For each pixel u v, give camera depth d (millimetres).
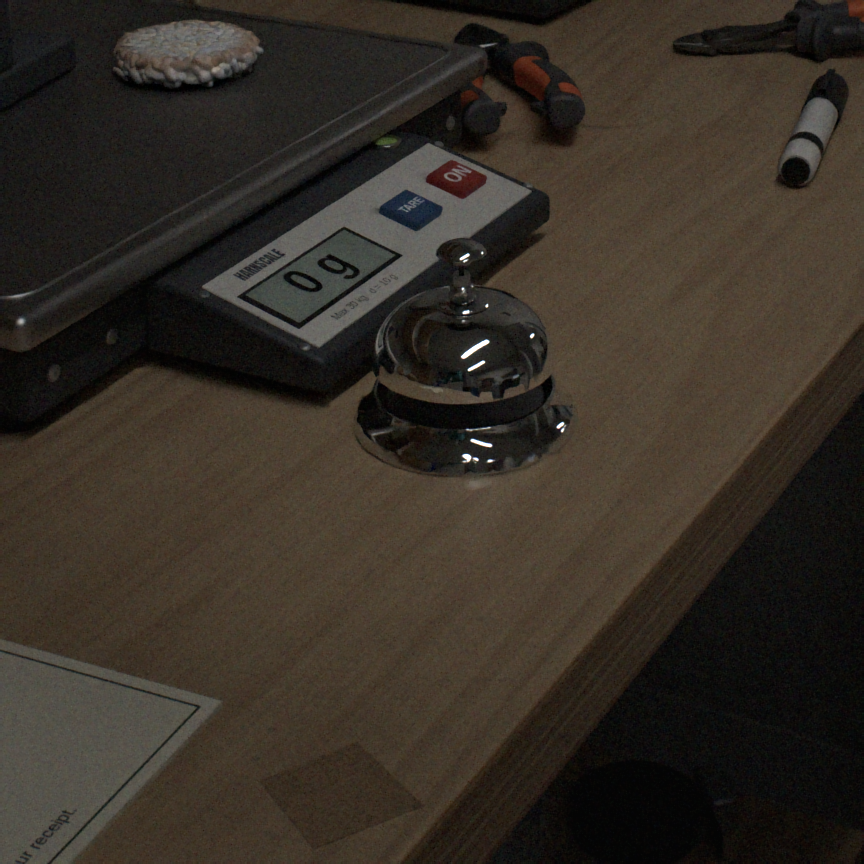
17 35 1019
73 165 900
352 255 867
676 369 831
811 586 1848
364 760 602
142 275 814
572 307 888
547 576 692
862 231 958
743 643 1900
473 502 738
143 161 903
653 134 1084
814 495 1821
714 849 1589
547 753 638
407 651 653
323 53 1039
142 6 1123
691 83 1159
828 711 1875
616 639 675
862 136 1074
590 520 725
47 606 682
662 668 1953
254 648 657
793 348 847
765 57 1199
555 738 642
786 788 1906
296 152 909
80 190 873
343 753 605
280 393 819
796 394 810
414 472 759
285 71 1014
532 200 943
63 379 795
